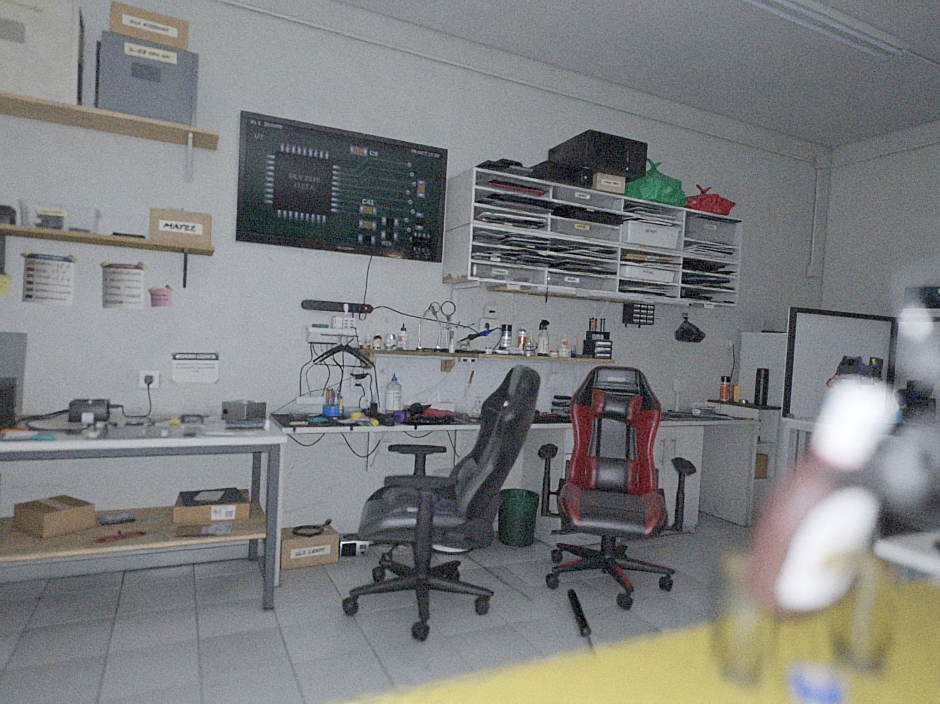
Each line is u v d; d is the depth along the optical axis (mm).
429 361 3503
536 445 3691
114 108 2552
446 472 3385
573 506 2867
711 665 772
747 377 4468
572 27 3298
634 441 3256
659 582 2970
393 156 3267
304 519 3238
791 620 916
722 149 4430
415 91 3378
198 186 2925
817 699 697
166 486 2936
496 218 3218
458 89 3491
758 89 3946
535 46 3534
